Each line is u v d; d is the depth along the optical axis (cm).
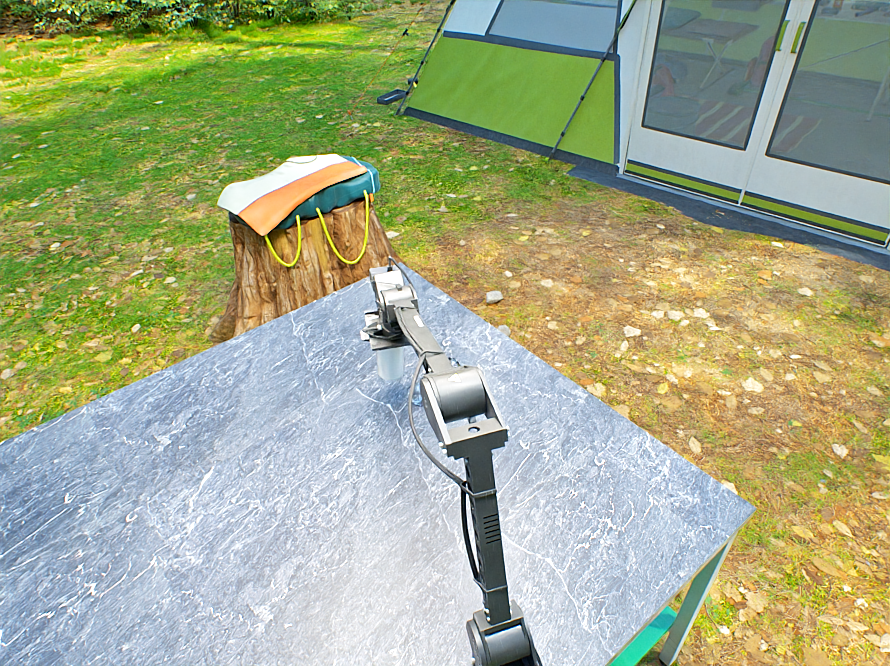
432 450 141.8
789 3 310.0
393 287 124.6
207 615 113.7
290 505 131.8
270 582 118.2
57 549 126.2
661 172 403.5
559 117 443.1
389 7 876.2
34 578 121.4
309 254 247.1
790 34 316.0
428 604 113.3
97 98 611.8
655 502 128.2
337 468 139.0
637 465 135.8
